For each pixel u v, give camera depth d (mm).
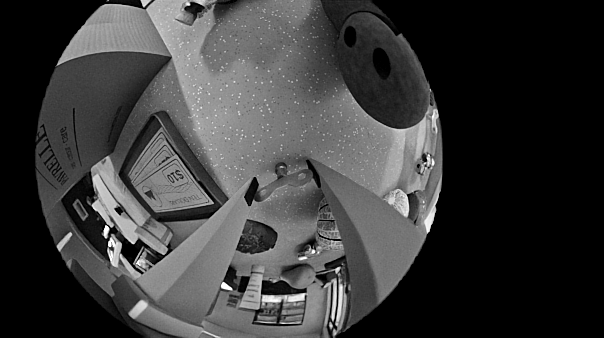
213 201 140
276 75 73
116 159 172
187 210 165
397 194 61
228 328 1333
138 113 112
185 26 62
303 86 72
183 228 211
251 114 90
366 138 72
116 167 187
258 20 54
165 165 124
